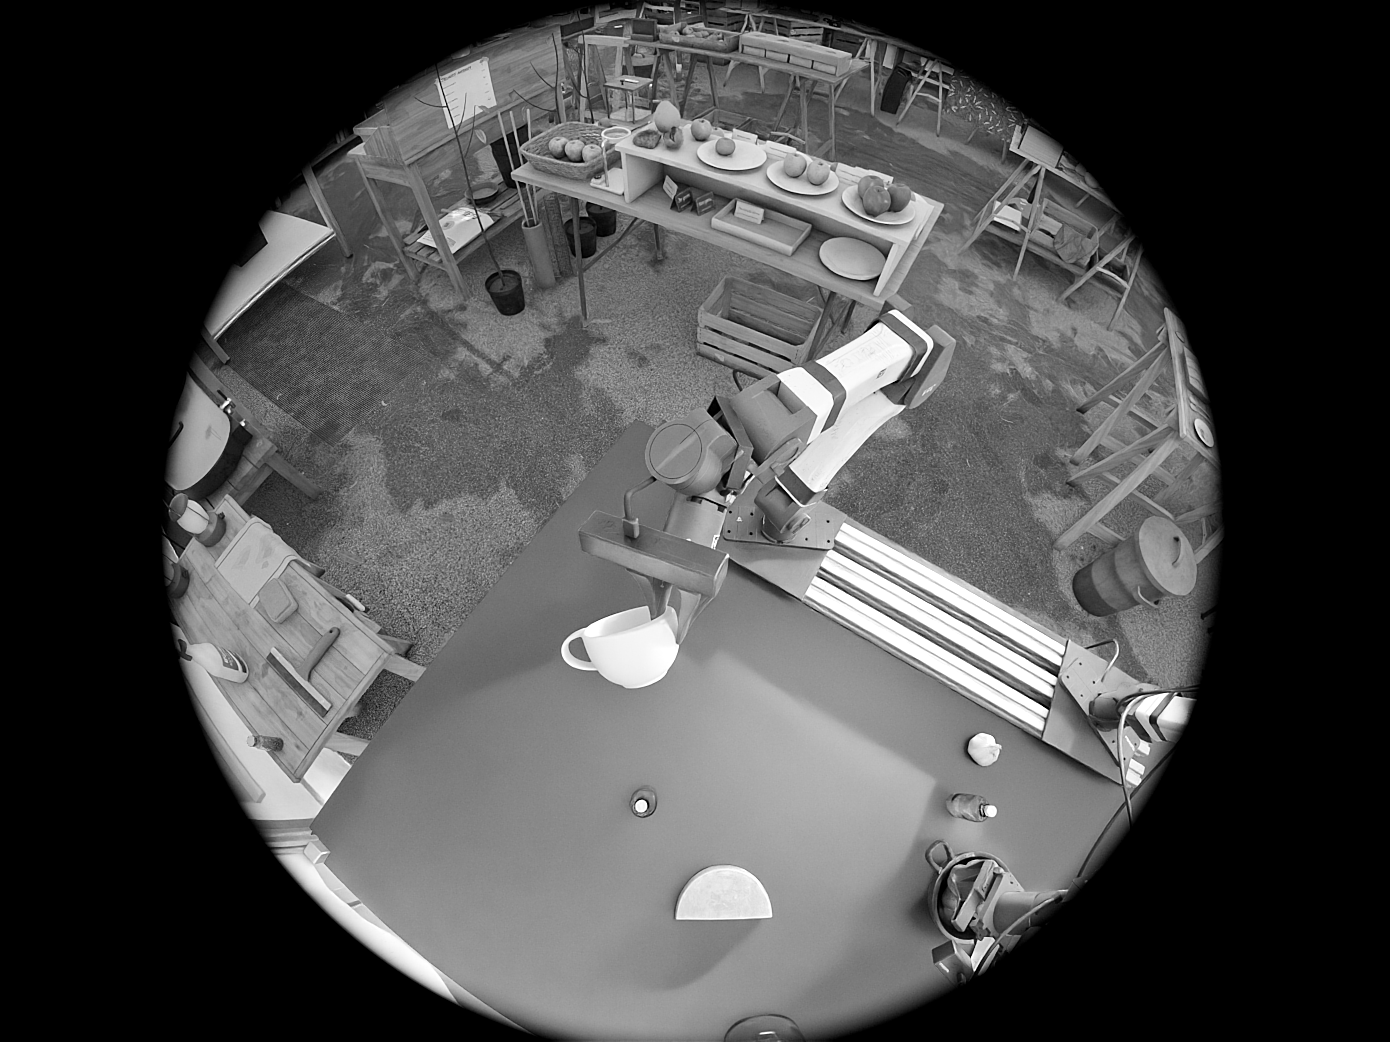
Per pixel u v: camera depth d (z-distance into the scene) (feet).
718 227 4.885
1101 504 5.356
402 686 5.100
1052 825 2.189
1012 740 2.396
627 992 1.858
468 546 5.885
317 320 7.738
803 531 2.718
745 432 1.414
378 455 6.456
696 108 11.801
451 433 6.646
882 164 10.685
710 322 6.737
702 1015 1.816
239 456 4.931
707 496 1.462
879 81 12.413
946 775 2.320
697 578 1.154
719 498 1.478
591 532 1.228
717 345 7.051
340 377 7.111
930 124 12.314
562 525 2.894
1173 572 4.412
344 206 9.572
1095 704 2.267
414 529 5.965
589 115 10.312
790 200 4.157
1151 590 4.644
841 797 2.274
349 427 6.668
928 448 6.769
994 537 6.158
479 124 6.201
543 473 6.388
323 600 3.665
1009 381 7.465
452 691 2.442
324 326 7.668
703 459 1.242
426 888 2.012
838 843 2.178
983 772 2.324
